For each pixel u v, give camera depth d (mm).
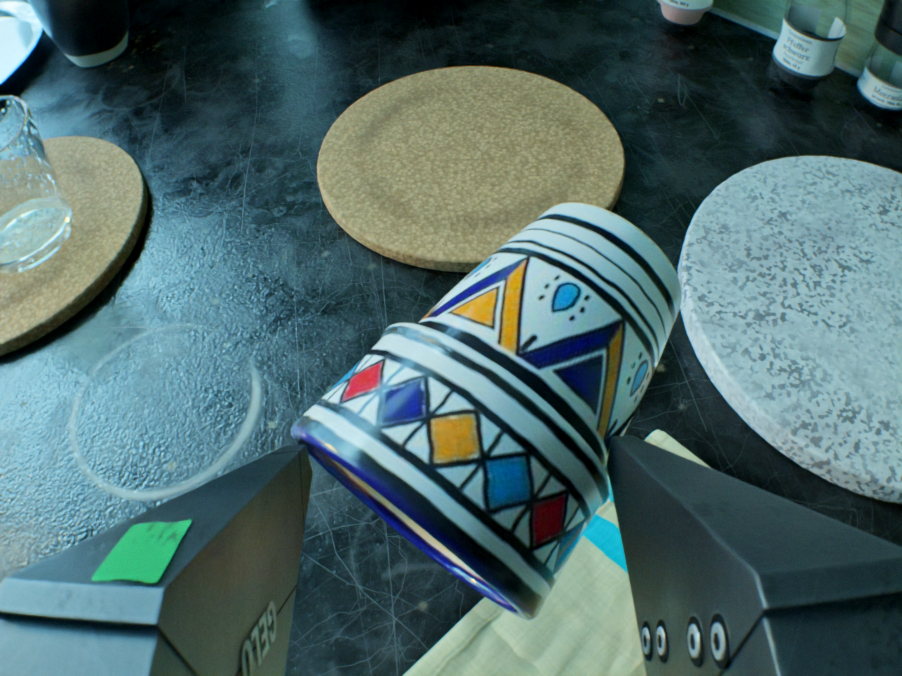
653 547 135
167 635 86
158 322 377
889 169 404
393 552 298
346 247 402
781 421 306
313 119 476
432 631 277
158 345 368
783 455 313
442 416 164
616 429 188
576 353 178
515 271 190
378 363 181
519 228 390
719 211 384
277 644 138
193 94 506
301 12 569
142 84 521
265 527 136
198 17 580
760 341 332
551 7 554
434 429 162
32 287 386
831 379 317
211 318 377
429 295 378
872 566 84
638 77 490
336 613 283
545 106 455
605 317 184
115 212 418
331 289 384
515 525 161
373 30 543
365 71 507
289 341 365
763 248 367
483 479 159
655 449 157
